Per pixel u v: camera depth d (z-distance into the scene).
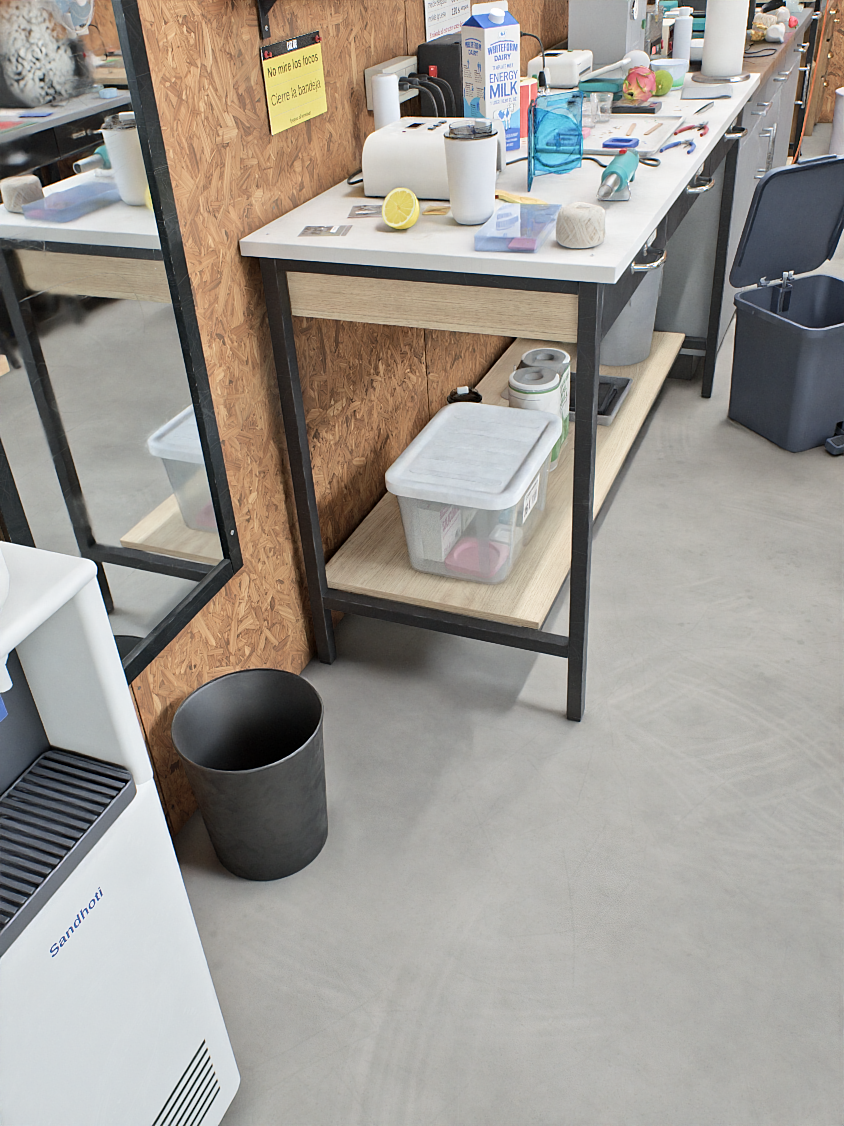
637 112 2.260
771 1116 1.324
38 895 0.895
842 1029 1.416
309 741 1.556
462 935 1.576
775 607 2.220
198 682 1.758
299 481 1.895
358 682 2.090
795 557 2.374
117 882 1.019
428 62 2.049
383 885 1.663
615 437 2.495
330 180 1.889
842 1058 1.382
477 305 1.597
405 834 1.750
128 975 1.066
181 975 1.170
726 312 3.210
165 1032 1.158
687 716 1.952
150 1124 1.162
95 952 1.004
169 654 1.660
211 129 1.526
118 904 1.027
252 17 1.575
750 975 1.492
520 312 1.575
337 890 1.660
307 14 1.719
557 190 1.779
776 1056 1.390
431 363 2.514
